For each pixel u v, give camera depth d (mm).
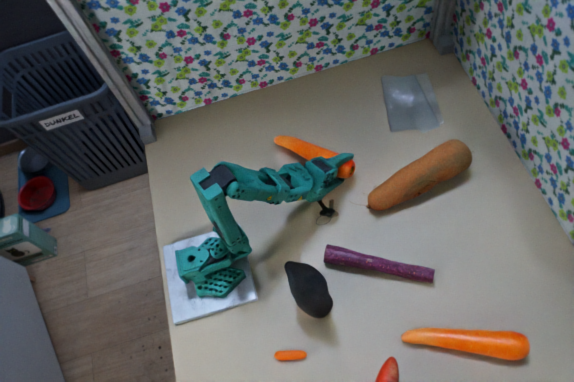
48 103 1871
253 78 987
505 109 850
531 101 761
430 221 821
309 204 869
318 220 852
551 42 668
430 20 976
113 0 757
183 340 783
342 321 761
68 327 1615
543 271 754
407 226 822
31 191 1888
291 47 941
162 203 915
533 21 694
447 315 743
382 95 964
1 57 1574
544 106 730
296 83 1011
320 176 773
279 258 828
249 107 998
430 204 836
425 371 710
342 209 855
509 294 745
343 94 979
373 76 990
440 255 790
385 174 877
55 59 1649
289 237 844
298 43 937
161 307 1602
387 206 819
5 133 1940
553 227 786
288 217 863
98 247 1746
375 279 786
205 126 990
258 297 800
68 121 1493
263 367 745
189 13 814
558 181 754
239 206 888
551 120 723
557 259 760
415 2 924
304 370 734
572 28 617
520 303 736
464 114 914
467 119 908
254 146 948
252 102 1003
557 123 711
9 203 1900
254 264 829
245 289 797
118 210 1811
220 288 785
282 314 780
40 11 1540
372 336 744
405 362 719
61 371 1477
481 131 891
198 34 856
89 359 1552
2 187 1943
